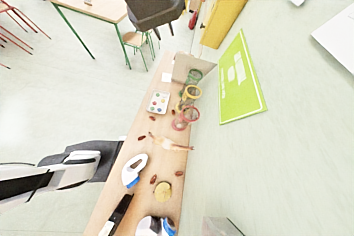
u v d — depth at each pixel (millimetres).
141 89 1498
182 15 3065
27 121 1003
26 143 928
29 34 1464
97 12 949
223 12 347
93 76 1405
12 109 1018
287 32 161
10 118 982
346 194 78
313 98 111
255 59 214
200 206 264
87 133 1080
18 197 304
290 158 116
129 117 1266
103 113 1213
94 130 1108
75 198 847
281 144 128
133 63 1695
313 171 97
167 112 547
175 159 449
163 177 408
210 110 365
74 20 1824
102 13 961
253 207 140
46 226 749
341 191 81
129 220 331
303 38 137
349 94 89
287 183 113
